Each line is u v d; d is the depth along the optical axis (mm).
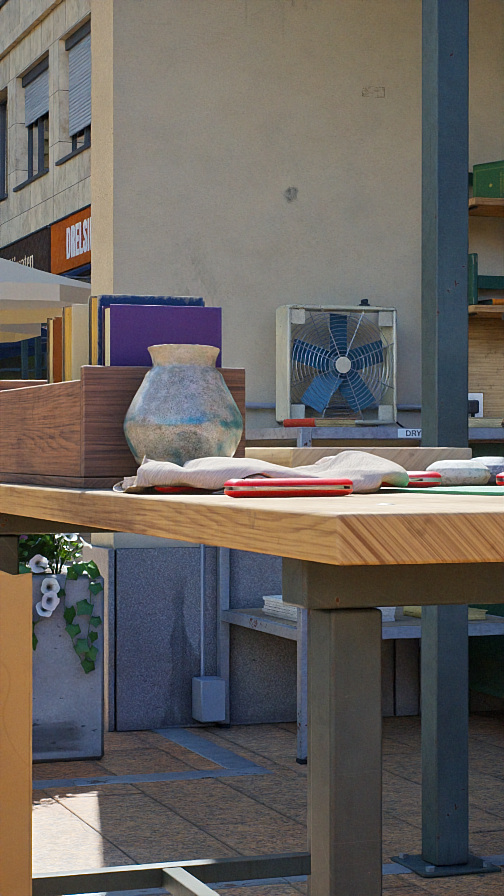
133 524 1716
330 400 5451
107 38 5281
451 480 2019
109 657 5203
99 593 4733
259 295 5374
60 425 2103
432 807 3509
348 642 1398
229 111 5342
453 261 3503
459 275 3507
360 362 5340
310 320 5429
